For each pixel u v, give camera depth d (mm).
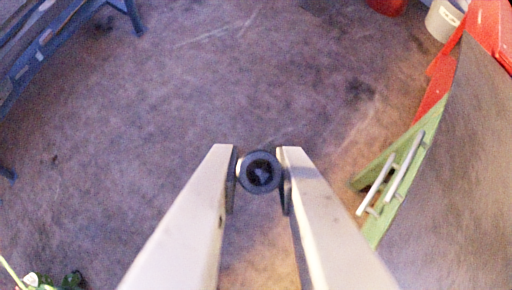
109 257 1040
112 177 1161
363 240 52
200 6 1516
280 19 1491
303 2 1547
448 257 276
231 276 1042
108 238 1068
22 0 1693
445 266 272
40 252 1008
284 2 1544
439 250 280
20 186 1113
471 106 354
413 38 1507
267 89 1328
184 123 1257
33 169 1151
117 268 1026
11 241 1002
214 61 1377
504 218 290
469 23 753
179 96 1304
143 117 1263
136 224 1097
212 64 1370
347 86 1351
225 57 1387
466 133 337
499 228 285
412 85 1376
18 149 1183
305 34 1458
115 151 1202
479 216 293
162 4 1525
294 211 75
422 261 276
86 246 1047
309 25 1483
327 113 1295
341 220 60
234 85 1331
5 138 1202
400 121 1296
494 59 406
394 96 1344
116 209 1114
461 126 340
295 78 1355
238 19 1482
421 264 275
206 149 1218
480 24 600
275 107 1297
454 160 321
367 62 1411
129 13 1284
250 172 88
